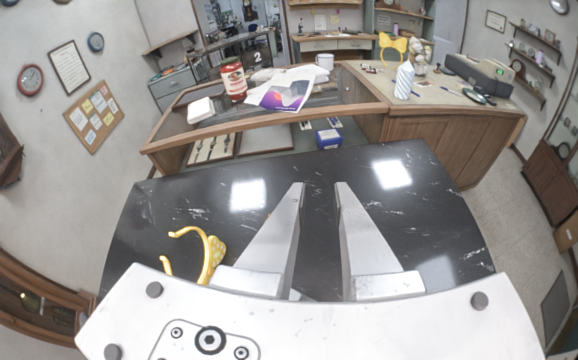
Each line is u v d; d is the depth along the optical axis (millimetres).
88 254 900
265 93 687
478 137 732
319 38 1693
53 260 558
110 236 1189
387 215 453
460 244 349
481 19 1129
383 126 681
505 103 597
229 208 540
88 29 769
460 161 886
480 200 1152
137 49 1571
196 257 449
